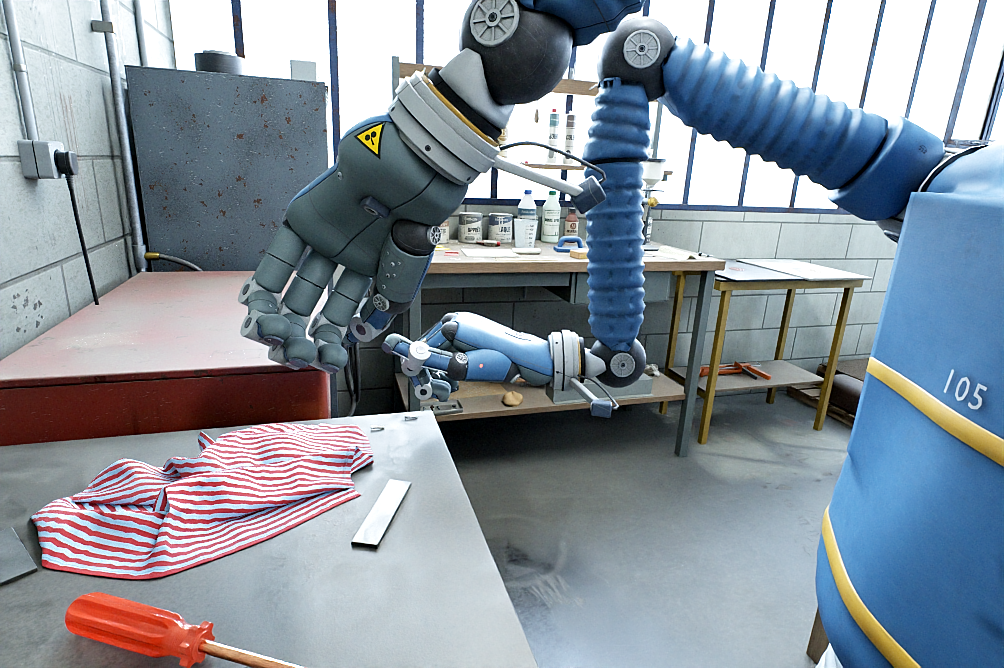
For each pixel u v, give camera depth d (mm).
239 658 418
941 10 2983
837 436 2808
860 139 700
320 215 464
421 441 793
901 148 685
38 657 432
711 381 2559
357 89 2263
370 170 411
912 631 533
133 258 1538
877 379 676
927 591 526
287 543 572
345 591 513
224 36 2081
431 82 424
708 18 2606
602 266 773
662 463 2464
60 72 1155
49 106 1103
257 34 2109
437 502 653
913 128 694
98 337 954
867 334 3447
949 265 566
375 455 750
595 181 455
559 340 796
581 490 2227
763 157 761
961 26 3051
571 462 2435
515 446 2549
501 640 469
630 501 2170
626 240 760
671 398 2440
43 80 1084
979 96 3239
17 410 789
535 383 795
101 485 639
